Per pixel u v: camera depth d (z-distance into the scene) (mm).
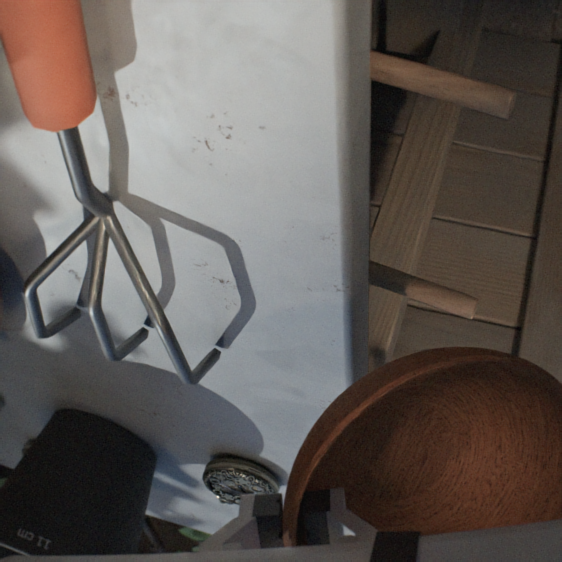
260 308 329
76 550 419
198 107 247
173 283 333
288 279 308
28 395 491
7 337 428
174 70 237
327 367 353
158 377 410
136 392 434
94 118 264
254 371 374
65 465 451
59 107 227
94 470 455
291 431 416
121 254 295
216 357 358
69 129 245
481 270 891
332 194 263
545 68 1106
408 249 724
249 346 357
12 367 462
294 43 218
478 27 930
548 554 222
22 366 455
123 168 281
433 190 770
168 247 313
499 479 324
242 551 237
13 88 262
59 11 203
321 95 230
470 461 326
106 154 277
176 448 484
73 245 298
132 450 479
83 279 352
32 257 349
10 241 344
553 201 937
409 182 774
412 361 263
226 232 295
